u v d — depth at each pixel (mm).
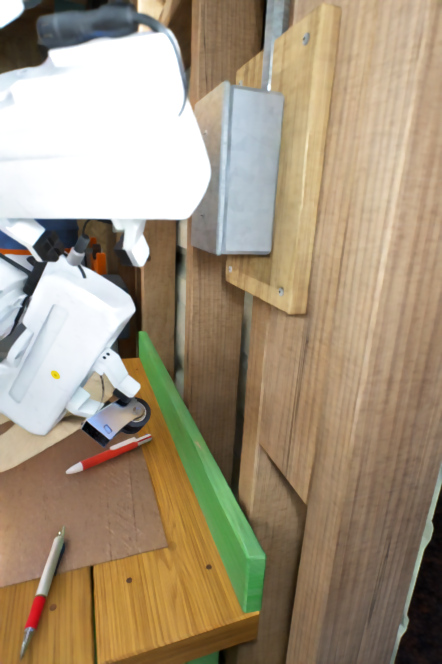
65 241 1528
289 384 328
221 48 509
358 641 327
